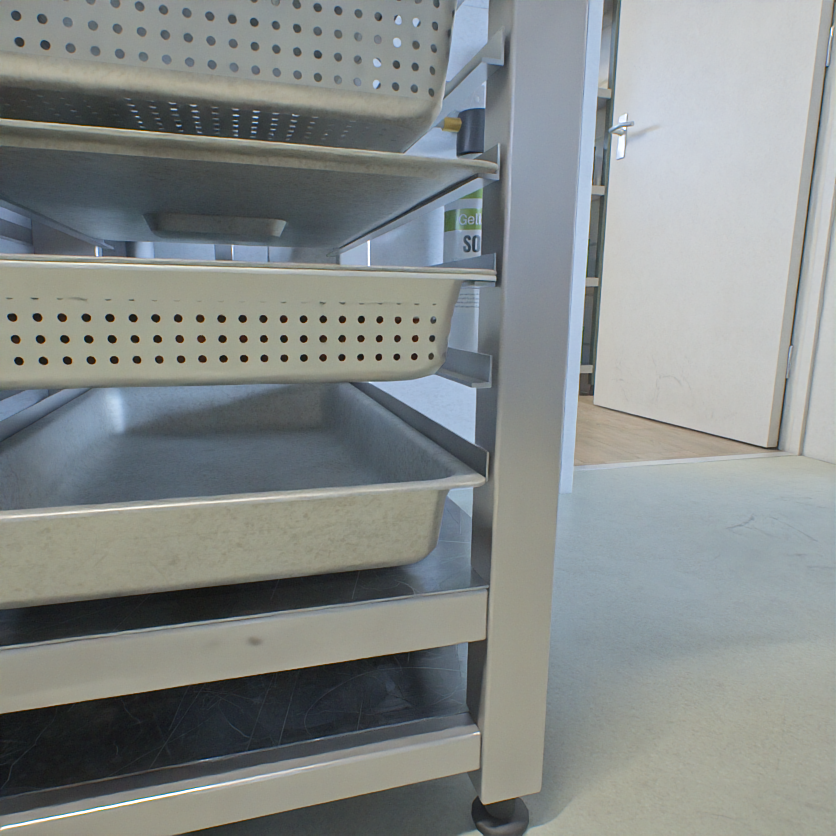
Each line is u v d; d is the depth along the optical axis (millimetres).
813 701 612
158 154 310
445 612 399
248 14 312
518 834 447
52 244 820
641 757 533
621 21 2172
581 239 1188
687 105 1911
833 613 792
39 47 292
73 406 624
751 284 1728
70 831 356
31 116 352
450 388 1171
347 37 328
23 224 925
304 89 330
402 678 490
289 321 337
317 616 374
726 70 1769
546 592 416
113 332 314
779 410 1701
